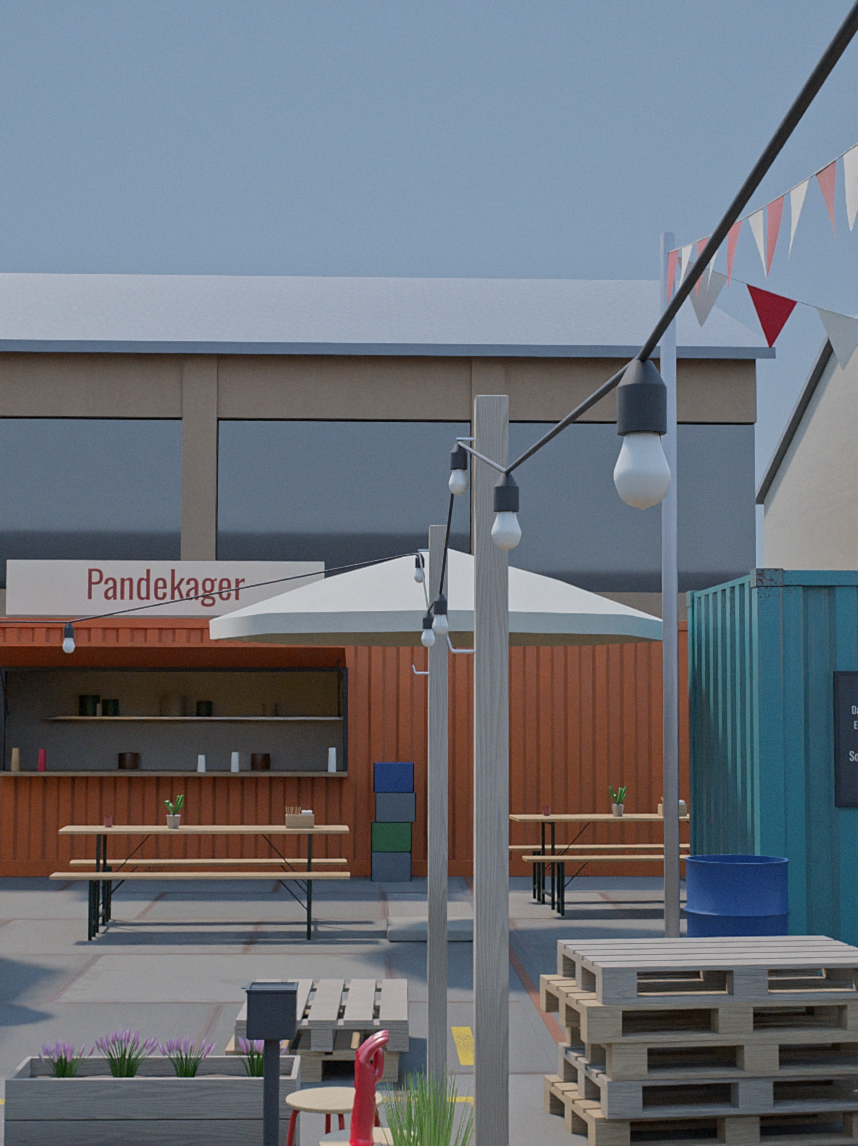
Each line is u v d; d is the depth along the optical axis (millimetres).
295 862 14189
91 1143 6074
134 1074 6285
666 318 1220
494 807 3735
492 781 3739
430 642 5641
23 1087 6080
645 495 1318
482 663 3757
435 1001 6461
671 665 9088
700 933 9676
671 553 9132
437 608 4716
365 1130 5068
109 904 14177
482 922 3716
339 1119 5576
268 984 5501
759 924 9572
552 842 15001
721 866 9615
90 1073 6462
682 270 8747
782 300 9260
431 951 6474
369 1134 5077
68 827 13736
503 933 3716
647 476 1314
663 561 9150
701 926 9671
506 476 2567
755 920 9570
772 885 9624
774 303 9268
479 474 3787
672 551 9135
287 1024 5366
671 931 8990
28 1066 6404
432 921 6482
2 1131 7190
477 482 3786
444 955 6474
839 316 9239
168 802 13624
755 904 9576
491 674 3756
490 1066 3695
